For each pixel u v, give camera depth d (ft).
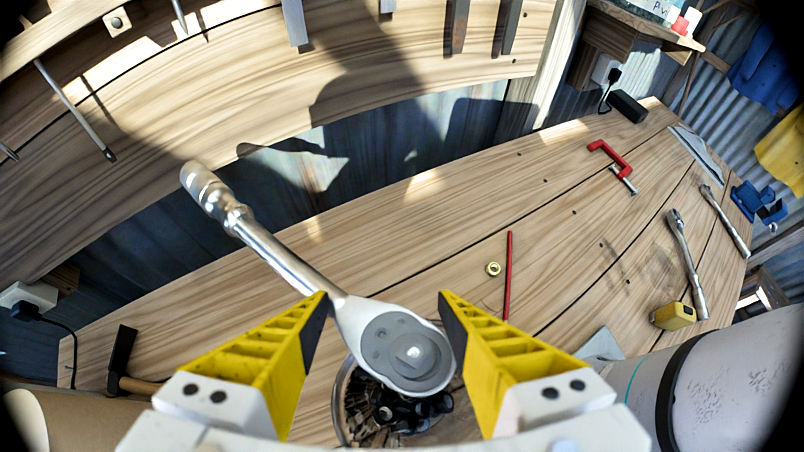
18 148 0.390
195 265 1.699
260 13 0.646
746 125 2.465
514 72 1.394
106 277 1.258
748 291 3.063
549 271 1.251
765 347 0.201
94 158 0.614
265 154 1.434
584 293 1.186
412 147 1.998
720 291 1.073
